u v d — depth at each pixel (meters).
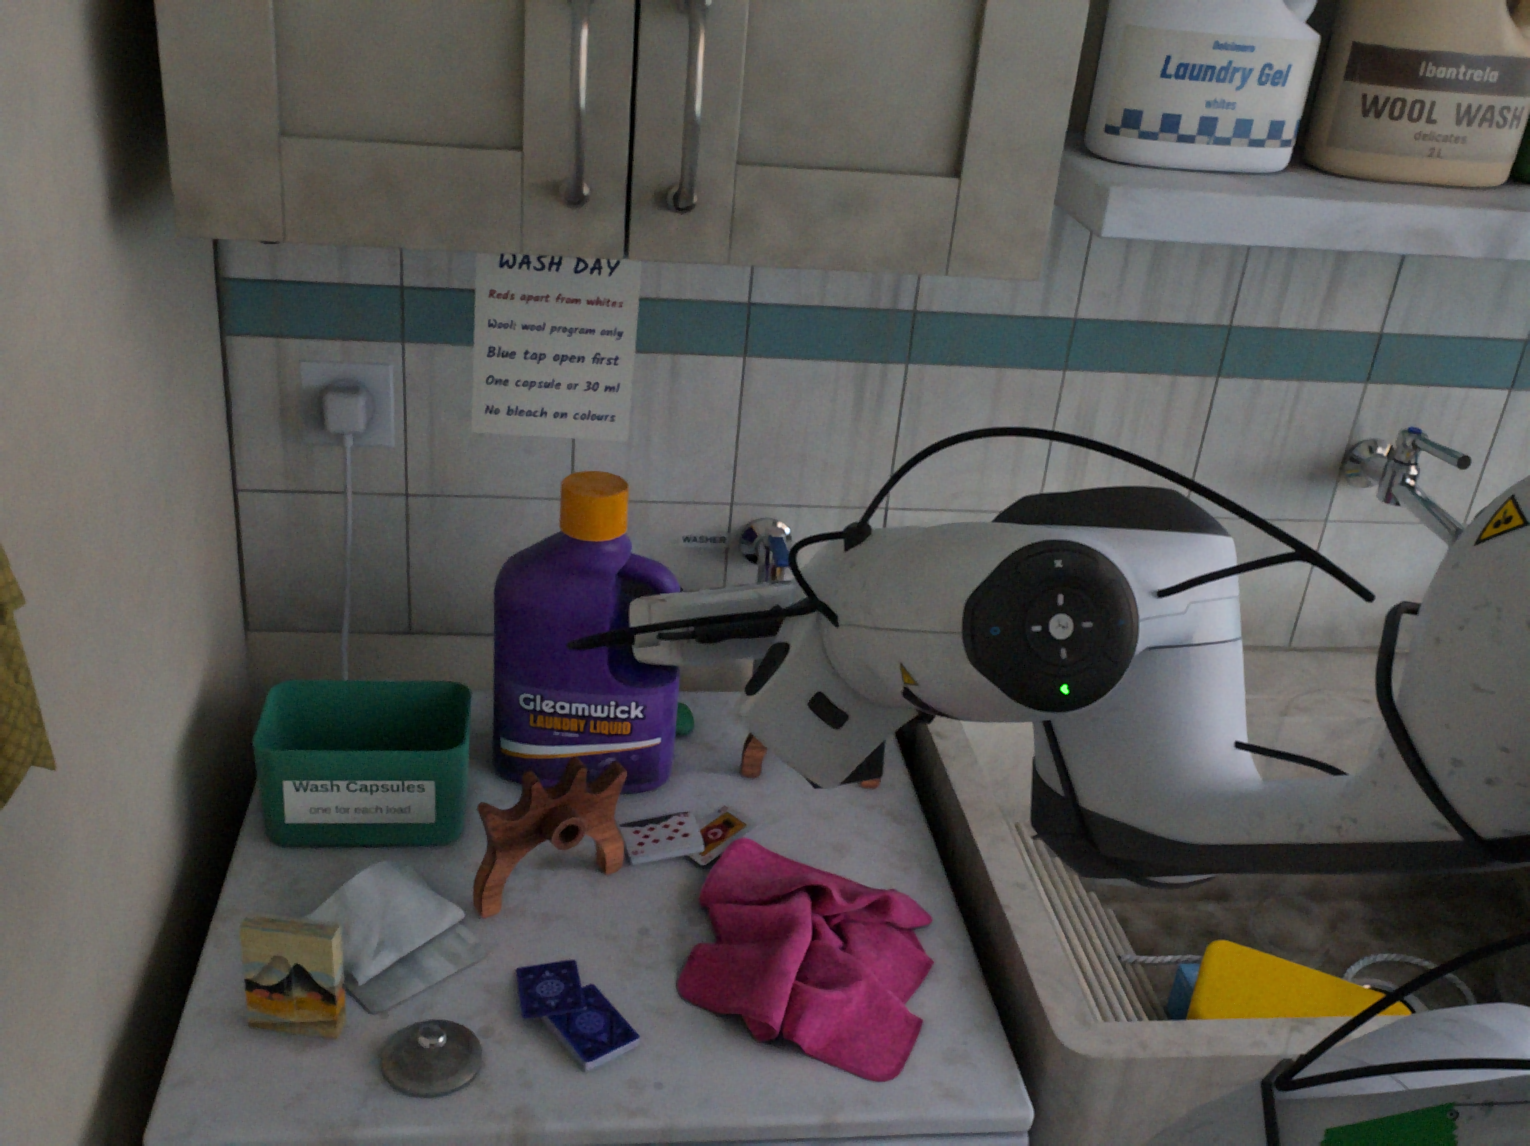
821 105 0.969
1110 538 0.610
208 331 1.250
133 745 1.048
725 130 0.962
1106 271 1.355
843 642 0.663
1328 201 1.095
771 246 1.002
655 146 0.962
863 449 1.411
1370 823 0.519
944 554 0.593
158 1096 0.955
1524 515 0.450
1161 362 1.404
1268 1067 1.038
